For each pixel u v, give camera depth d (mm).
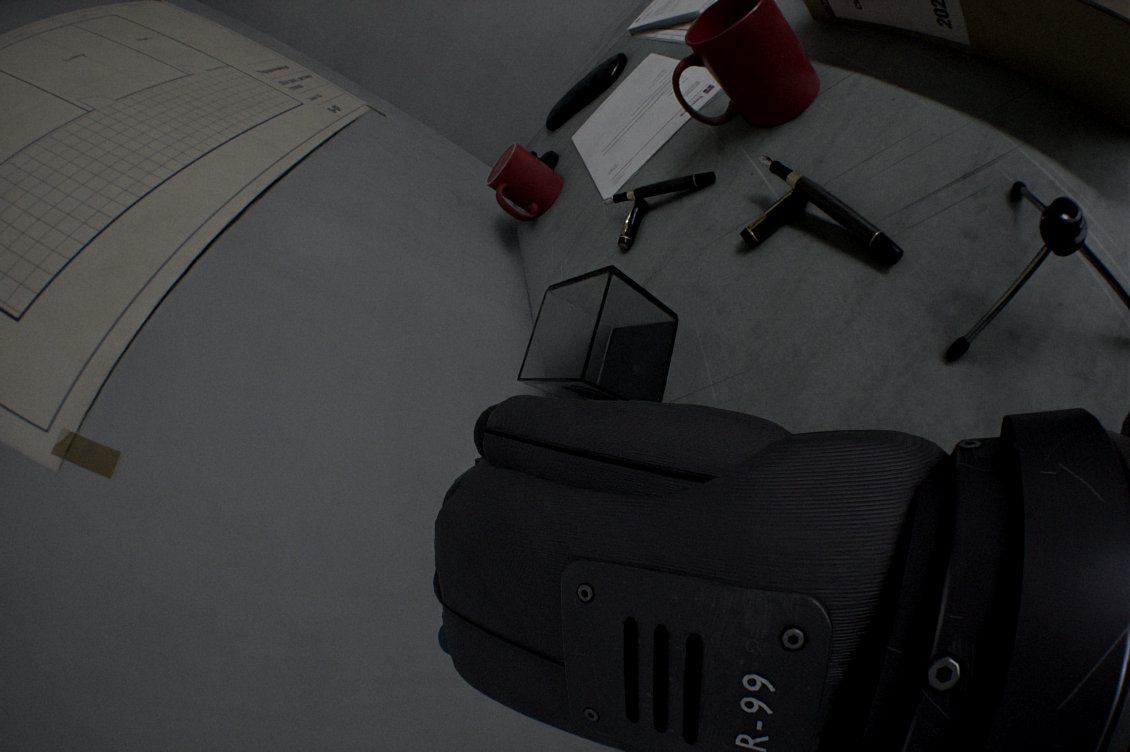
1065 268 97
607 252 400
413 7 589
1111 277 65
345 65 631
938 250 155
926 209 164
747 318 242
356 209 391
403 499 229
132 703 54
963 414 127
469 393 342
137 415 125
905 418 149
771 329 225
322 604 152
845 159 216
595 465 65
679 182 325
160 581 97
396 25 606
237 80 345
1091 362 82
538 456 71
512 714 175
